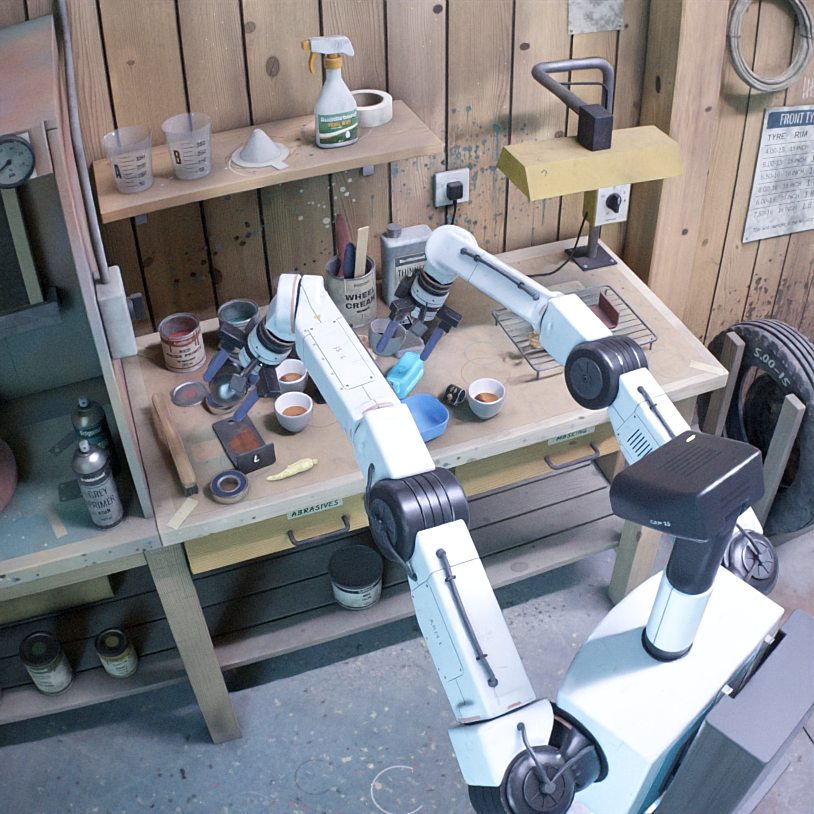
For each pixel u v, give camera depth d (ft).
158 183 5.497
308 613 7.400
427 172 6.838
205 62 5.679
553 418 5.987
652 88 6.844
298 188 6.541
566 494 8.329
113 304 4.506
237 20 5.571
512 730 3.438
